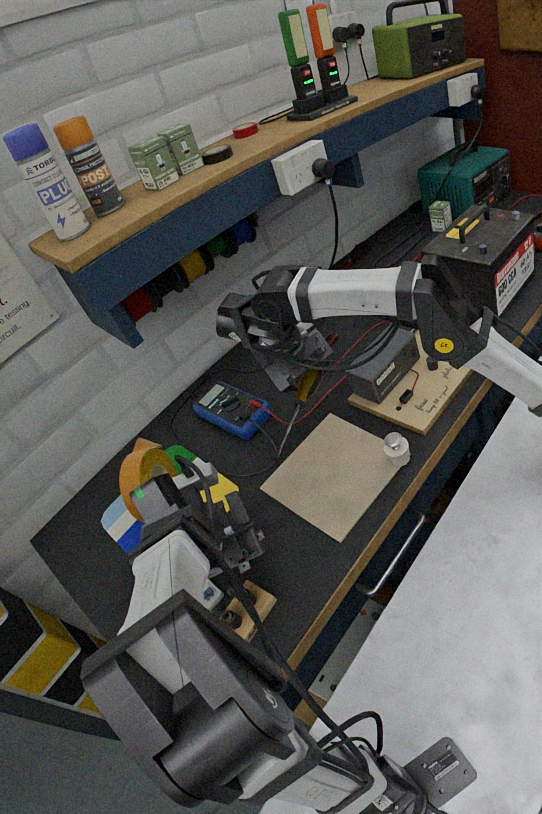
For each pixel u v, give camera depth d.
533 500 0.824
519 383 0.746
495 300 1.079
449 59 1.282
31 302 0.638
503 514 0.804
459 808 0.478
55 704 0.746
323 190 1.255
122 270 0.631
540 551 0.753
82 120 0.569
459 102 1.301
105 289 0.611
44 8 0.509
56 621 0.721
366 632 1.090
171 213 0.685
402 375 0.975
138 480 0.661
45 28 0.526
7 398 0.628
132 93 0.702
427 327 0.636
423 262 0.646
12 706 0.651
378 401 0.922
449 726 0.555
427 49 1.191
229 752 0.238
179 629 0.255
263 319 0.620
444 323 0.633
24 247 0.608
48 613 0.721
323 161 0.897
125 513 0.739
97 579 0.641
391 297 0.623
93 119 0.654
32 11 0.496
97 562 0.664
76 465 0.775
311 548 0.721
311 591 0.667
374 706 0.570
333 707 0.564
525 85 1.463
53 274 0.668
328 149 0.969
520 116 1.543
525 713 0.570
